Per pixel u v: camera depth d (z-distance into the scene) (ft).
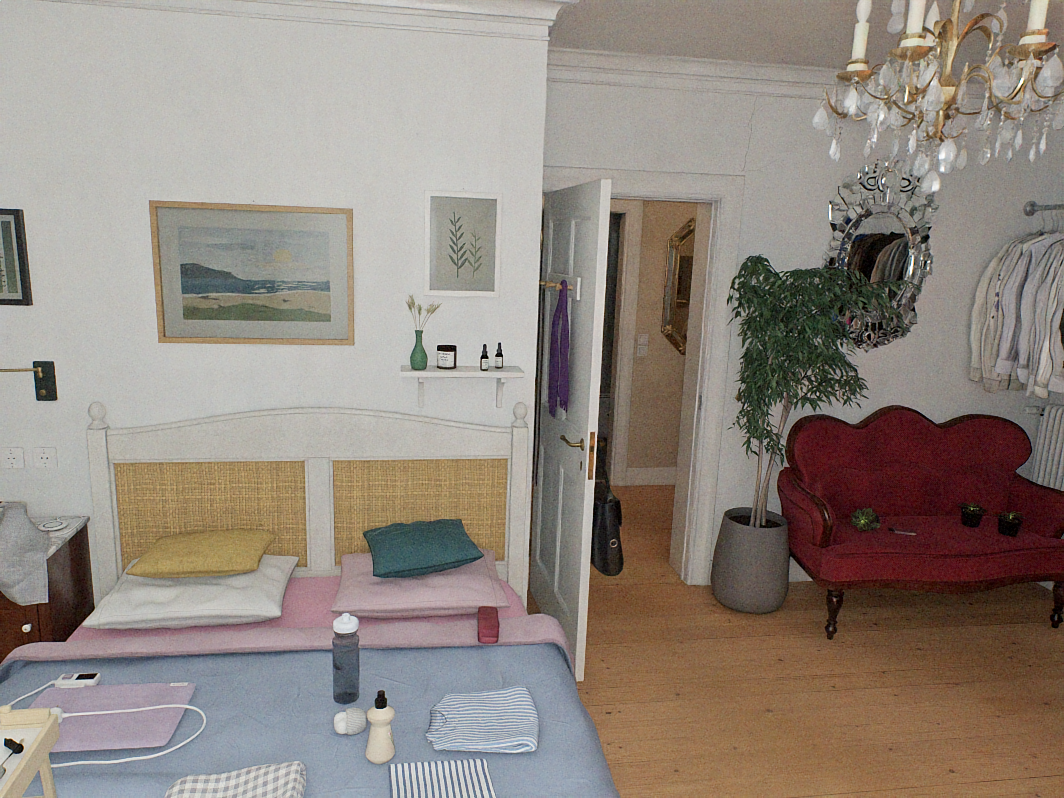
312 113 9.174
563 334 10.332
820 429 13.040
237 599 8.502
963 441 13.583
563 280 10.310
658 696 10.400
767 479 12.719
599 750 6.857
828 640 12.072
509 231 9.827
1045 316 11.981
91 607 9.847
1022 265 12.636
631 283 18.498
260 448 9.666
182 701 6.752
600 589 13.589
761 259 11.561
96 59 8.706
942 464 13.557
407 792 5.738
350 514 10.084
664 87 11.970
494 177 9.658
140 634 8.406
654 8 9.346
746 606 12.733
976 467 13.558
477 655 7.806
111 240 9.127
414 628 8.159
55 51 8.628
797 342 11.590
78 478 9.649
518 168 9.679
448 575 9.118
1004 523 12.526
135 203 9.083
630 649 11.592
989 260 13.490
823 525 11.863
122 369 9.455
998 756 9.402
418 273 9.764
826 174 12.697
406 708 6.925
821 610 13.081
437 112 9.390
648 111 12.030
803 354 11.628
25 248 8.960
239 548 8.831
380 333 9.849
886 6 8.999
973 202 13.210
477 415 10.280
